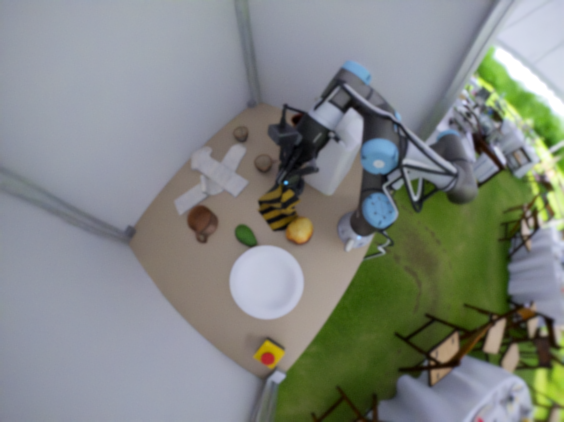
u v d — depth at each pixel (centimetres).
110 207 45.4
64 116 15.8
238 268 51.4
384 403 75.1
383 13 22.0
